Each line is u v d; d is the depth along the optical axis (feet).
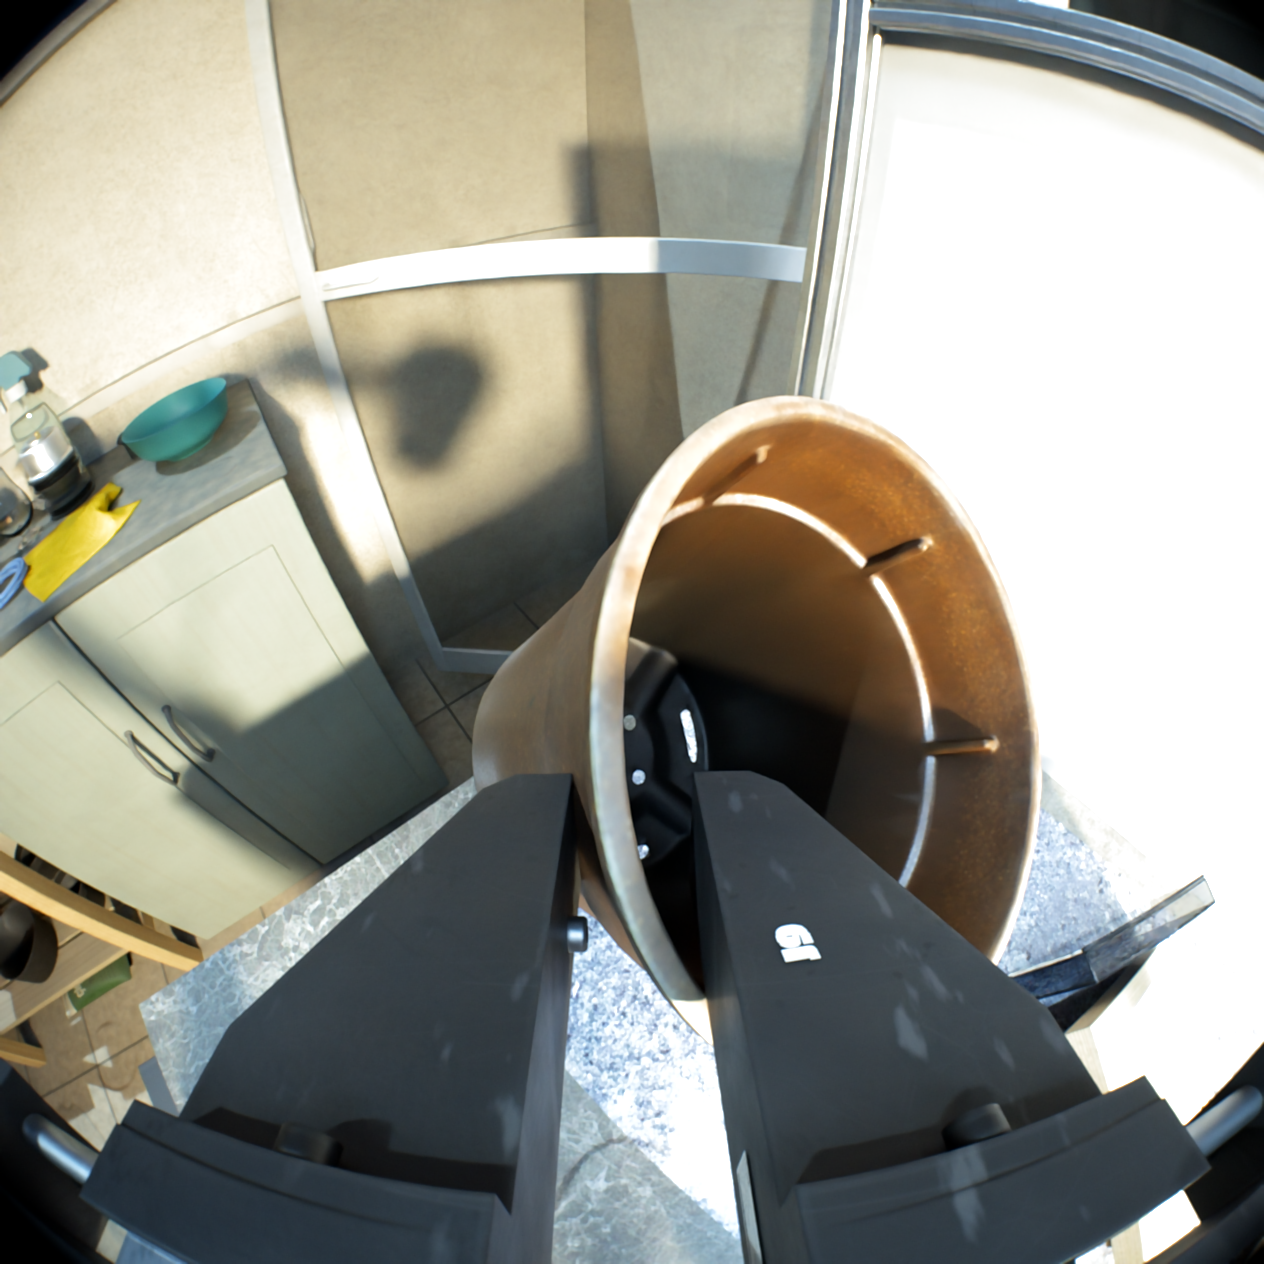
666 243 2.131
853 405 1.504
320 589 2.295
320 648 2.455
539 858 0.242
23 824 1.551
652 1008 1.178
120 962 2.640
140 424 1.861
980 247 0.971
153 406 1.913
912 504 0.523
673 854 0.822
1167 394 0.822
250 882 2.918
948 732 0.600
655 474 0.308
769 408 0.370
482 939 0.193
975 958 0.174
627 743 0.816
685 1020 0.247
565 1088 1.043
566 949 0.249
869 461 0.483
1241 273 0.559
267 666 2.281
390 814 3.588
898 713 0.647
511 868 0.235
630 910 0.240
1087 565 1.177
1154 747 1.204
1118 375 0.892
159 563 1.665
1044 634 1.375
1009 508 1.288
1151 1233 0.395
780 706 0.791
